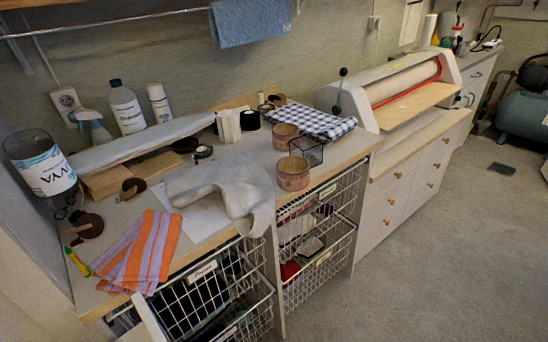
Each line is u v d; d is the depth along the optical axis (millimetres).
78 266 592
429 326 1348
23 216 548
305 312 1436
